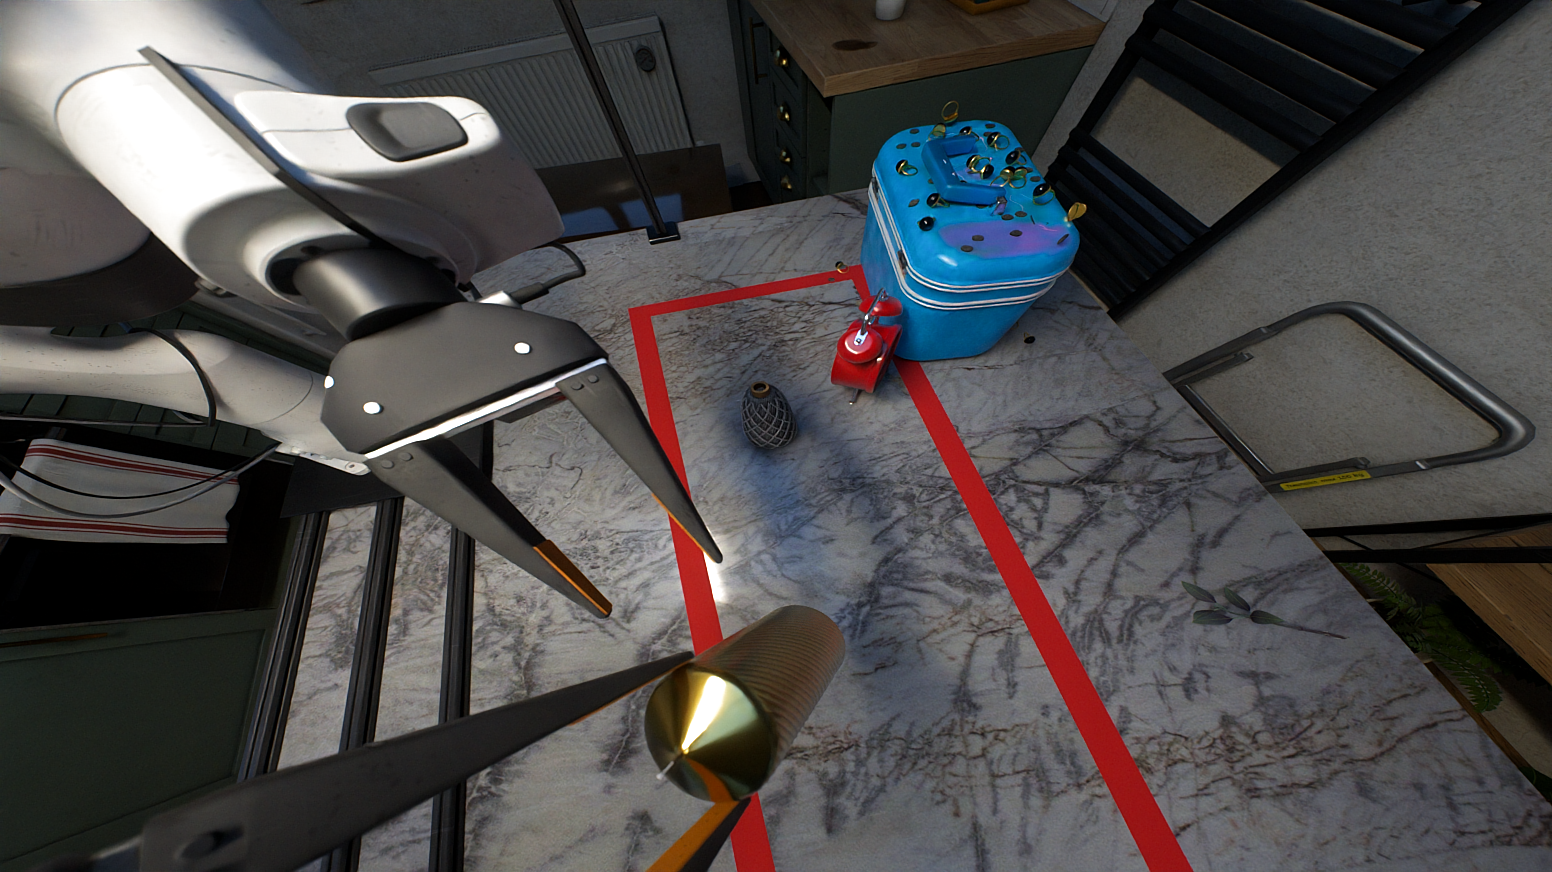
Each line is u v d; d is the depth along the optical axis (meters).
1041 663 0.420
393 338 0.148
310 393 0.449
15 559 0.768
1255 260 0.739
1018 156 0.430
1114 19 0.818
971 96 0.918
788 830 0.379
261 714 0.444
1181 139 0.781
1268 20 0.565
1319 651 0.405
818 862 0.368
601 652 0.459
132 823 0.811
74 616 0.807
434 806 0.393
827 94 0.855
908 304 0.479
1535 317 0.505
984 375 0.574
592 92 1.566
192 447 1.060
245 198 0.114
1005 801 0.375
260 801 0.080
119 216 0.153
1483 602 0.445
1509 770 0.357
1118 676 0.409
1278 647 0.409
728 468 0.544
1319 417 0.729
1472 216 0.522
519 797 0.407
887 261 0.518
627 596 0.483
